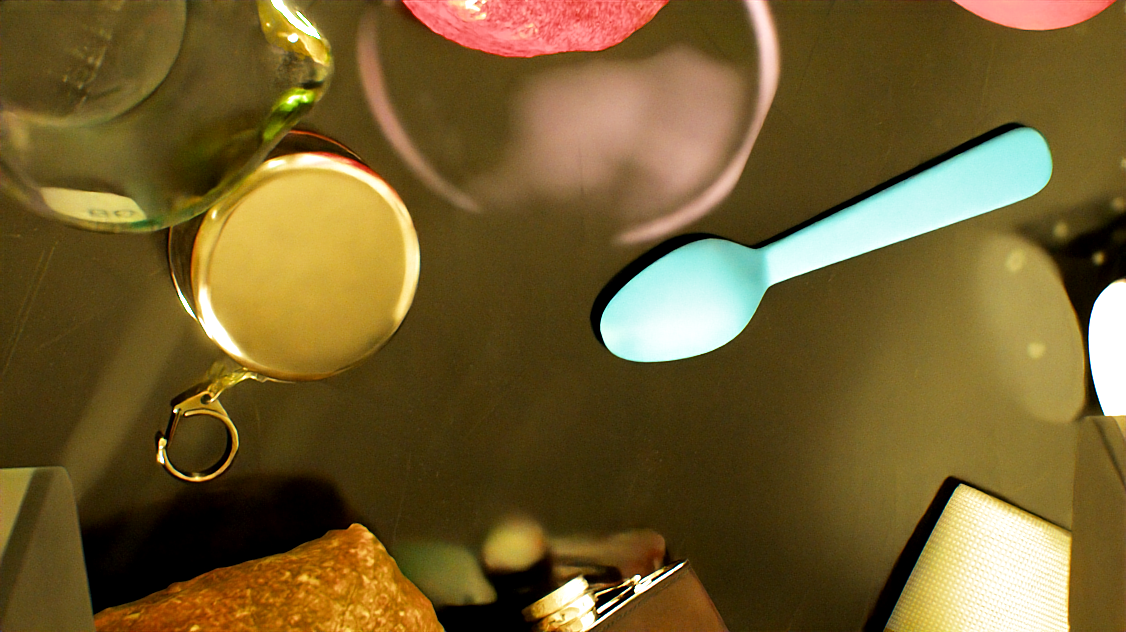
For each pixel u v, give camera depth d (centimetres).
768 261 69.2
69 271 62.5
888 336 71.7
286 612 61.3
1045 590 74.2
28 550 15.7
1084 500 17.0
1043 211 72.5
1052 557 74.1
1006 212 72.0
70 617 16.8
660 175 67.7
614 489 69.8
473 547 68.7
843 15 68.4
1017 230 72.3
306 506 66.5
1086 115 72.1
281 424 65.7
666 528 70.7
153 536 65.2
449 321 66.6
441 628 64.5
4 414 62.9
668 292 67.6
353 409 66.3
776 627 73.0
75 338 63.0
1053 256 73.0
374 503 67.2
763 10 67.5
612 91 66.6
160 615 61.4
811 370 71.1
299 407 65.7
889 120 69.8
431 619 64.2
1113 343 72.8
